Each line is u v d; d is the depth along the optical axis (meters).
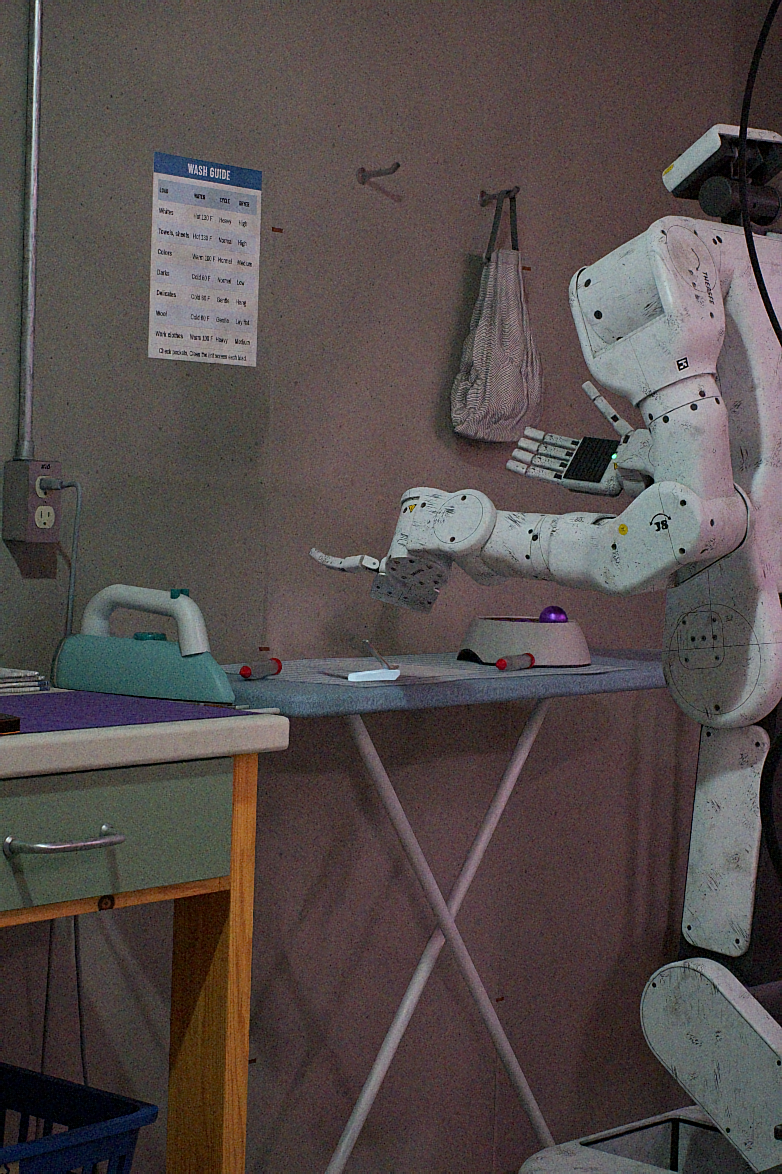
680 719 4.290
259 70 3.332
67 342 3.079
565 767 4.015
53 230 3.049
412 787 3.693
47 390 3.056
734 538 2.524
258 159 3.341
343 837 3.569
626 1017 4.206
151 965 3.264
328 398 3.486
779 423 2.668
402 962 3.698
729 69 4.296
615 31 4.008
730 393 2.678
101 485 3.140
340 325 3.498
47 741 2.288
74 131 3.068
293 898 3.488
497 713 3.856
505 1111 3.935
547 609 3.437
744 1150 2.628
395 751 3.655
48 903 2.317
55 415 3.069
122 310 3.152
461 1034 3.828
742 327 2.642
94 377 3.119
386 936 3.663
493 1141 3.912
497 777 3.865
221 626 3.335
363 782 3.599
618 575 2.516
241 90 3.306
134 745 2.379
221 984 2.558
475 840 3.459
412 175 3.609
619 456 3.170
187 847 2.464
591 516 2.585
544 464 3.221
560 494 3.959
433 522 2.679
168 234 3.209
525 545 2.619
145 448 3.199
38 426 3.048
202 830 2.480
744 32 4.328
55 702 2.613
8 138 2.982
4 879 2.270
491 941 3.878
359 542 3.560
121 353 3.155
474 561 2.667
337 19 3.455
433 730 3.726
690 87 4.198
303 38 3.400
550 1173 2.663
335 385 3.497
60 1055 3.140
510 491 3.849
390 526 3.615
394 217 3.581
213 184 3.271
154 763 2.434
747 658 2.603
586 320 2.552
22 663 3.049
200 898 2.577
